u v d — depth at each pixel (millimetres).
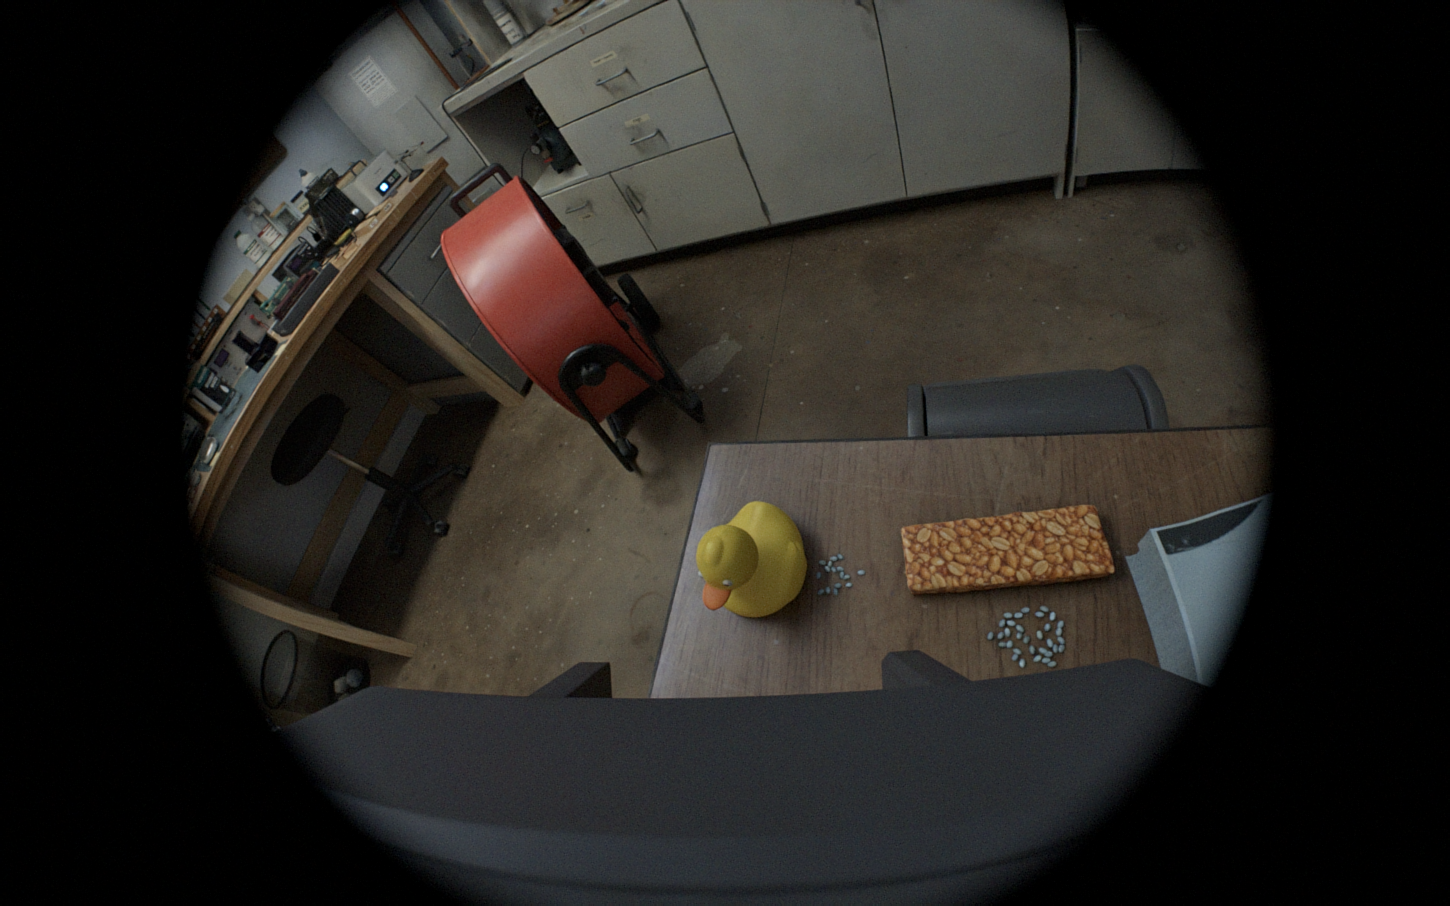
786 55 1187
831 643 300
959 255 1404
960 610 281
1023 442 319
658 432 1496
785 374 1420
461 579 1492
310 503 1674
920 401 647
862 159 1403
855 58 1159
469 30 1322
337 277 1216
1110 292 1141
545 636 1257
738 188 1575
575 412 1164
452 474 1809
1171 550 210
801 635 310
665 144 1482
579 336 1038
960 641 272
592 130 1477
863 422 1231
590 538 1376
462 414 2008
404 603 1540
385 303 1424
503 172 1210
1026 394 598
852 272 1541
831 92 1250
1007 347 1181
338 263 1269
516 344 1006
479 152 1625
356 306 1541
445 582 1514
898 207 1597
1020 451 316
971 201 1508
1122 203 1267
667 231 1787
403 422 2040
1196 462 264
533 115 1629
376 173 1457
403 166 1730
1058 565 259
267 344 1101
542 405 1809
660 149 1500
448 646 1366
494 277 976
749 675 309
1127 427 525
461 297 1607
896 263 1487
